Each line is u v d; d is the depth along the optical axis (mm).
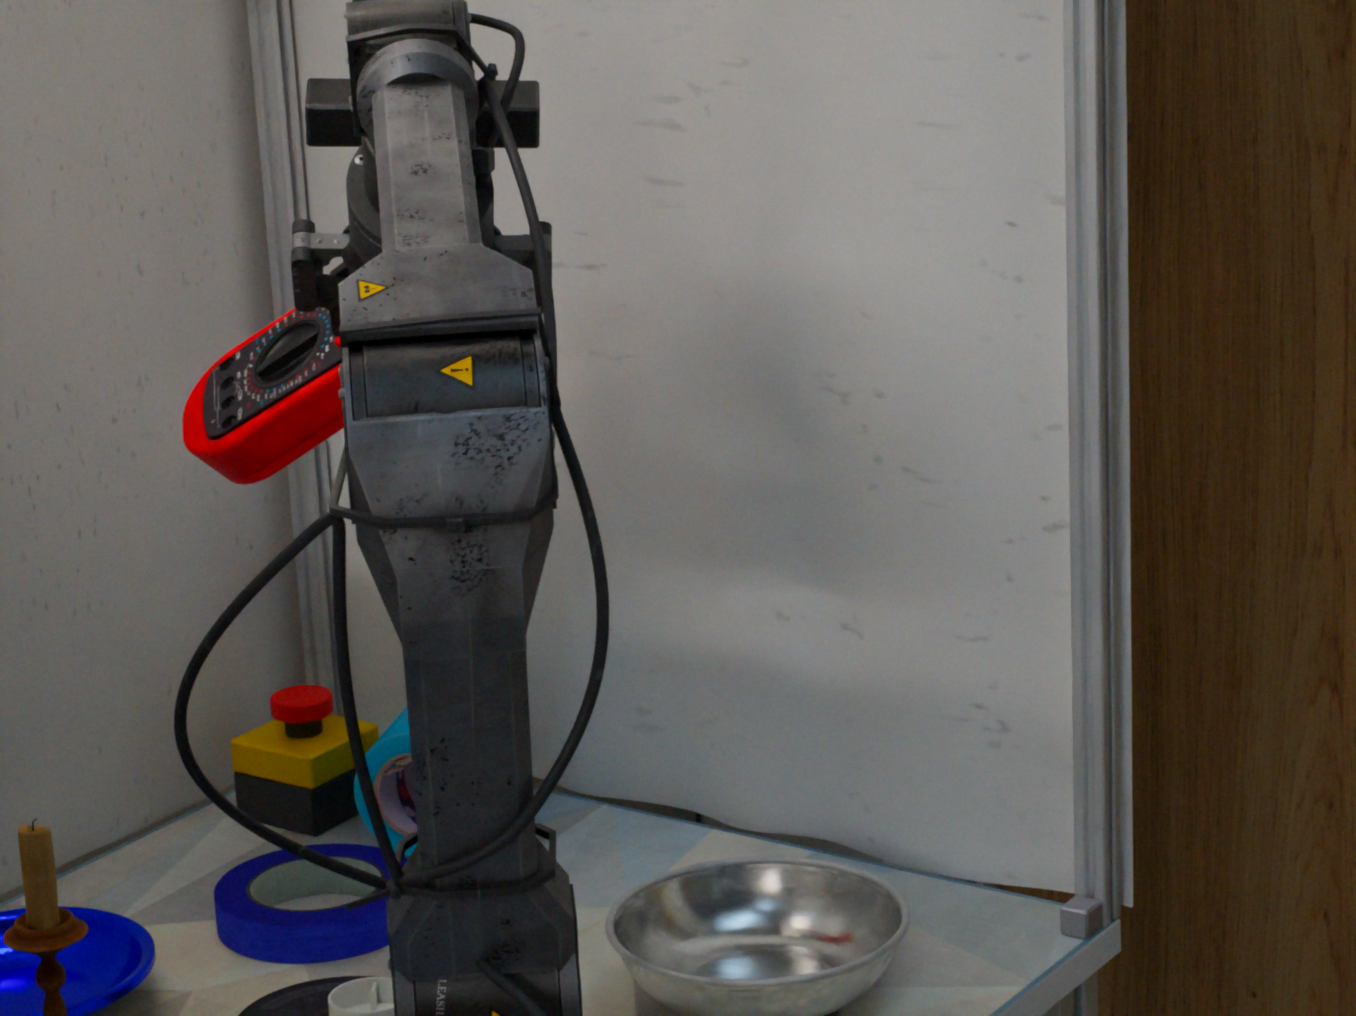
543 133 1893
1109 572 1728
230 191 1992
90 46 1872
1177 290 2640
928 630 1820
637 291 1889
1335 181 2527
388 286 1282
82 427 1905
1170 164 2613
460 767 1295
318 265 1639
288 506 2077
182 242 1959
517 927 1355
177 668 2002
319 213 2011
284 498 2072
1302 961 2739
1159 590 2728
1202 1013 2817
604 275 1896
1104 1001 2878
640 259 1881
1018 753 1815
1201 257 2618
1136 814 2803
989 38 1698
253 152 2005
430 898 1335
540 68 1882
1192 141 2595
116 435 1930
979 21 1698
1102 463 1700
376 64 1428
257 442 1738
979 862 1846
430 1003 1371
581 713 1309
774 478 1863
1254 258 2589
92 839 1961
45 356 1875
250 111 1998
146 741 1986
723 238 1834
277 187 1993
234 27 1976
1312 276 2562
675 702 1961
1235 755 2725
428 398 1241
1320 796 2685
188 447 1761
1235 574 2678
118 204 1908
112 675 1953
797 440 1850
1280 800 2710
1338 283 2549
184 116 1948
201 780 1331
